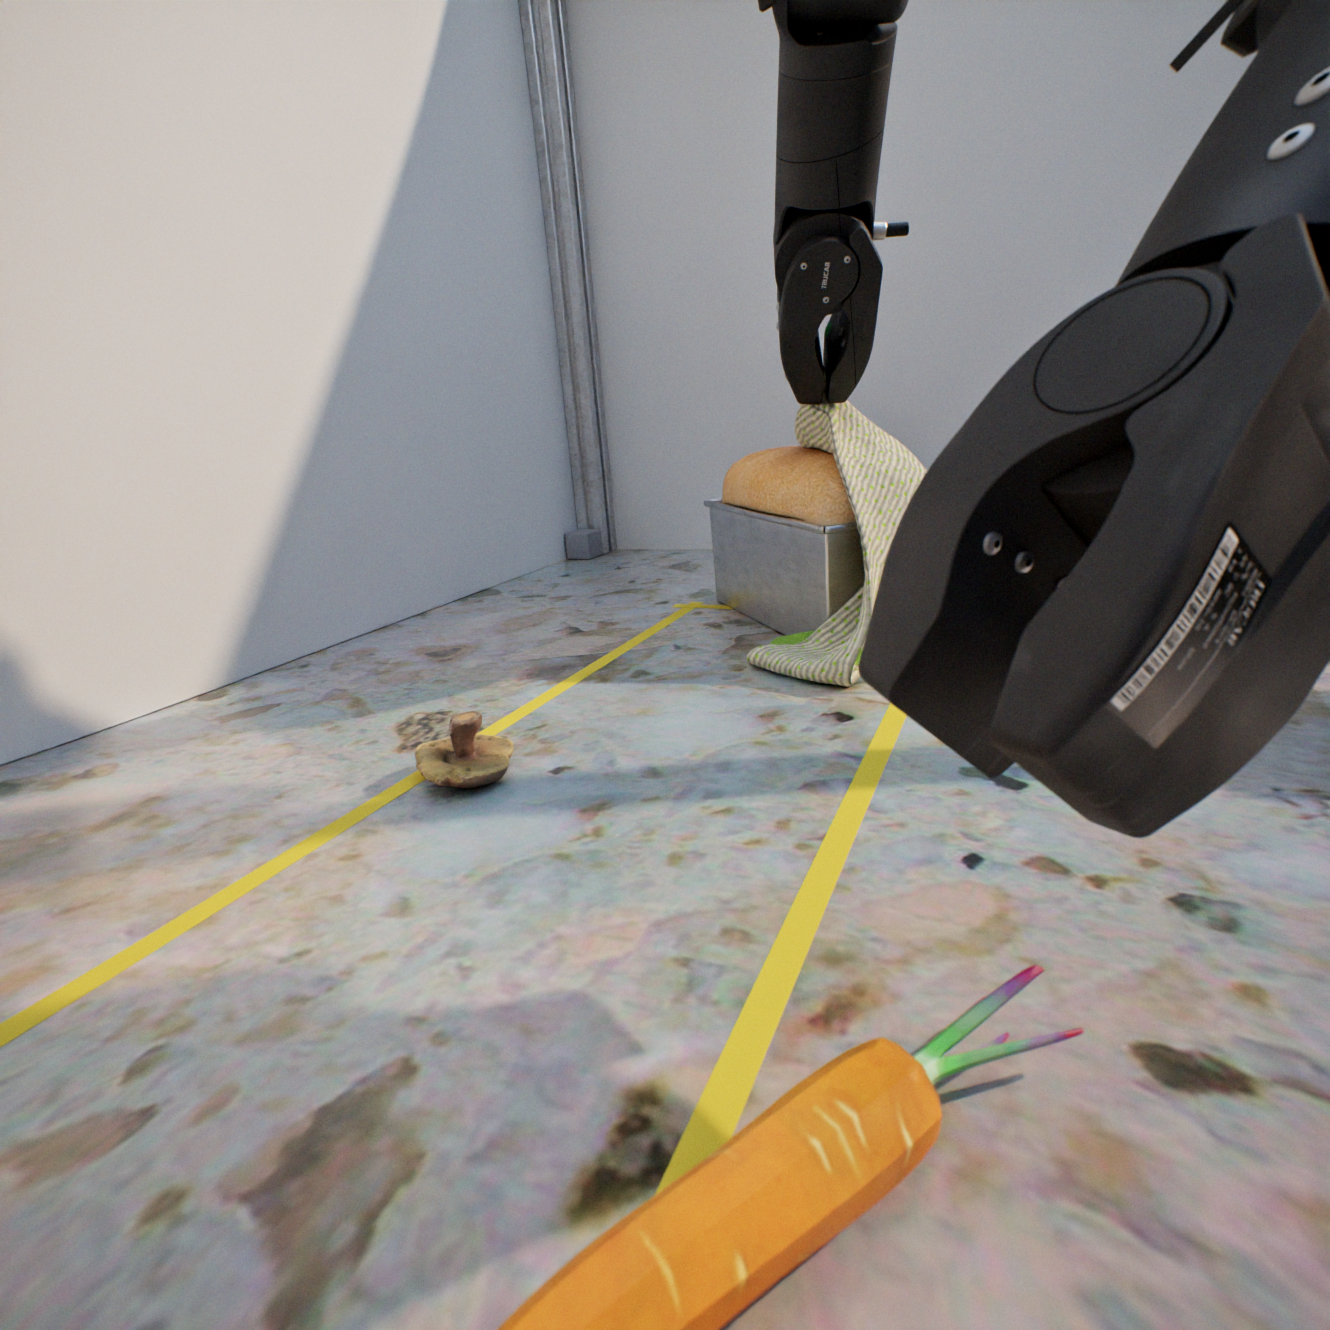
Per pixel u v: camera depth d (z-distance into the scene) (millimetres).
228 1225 222
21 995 319
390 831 410
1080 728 180
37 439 545
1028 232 875
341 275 751
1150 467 182
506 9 958
